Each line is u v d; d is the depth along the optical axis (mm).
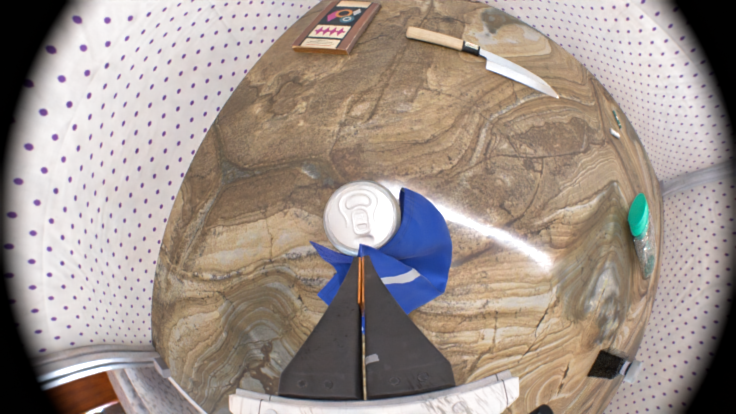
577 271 262
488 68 328
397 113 331
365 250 193
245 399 80
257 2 272
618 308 223
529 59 332
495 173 302
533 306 265
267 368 286
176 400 495
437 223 256
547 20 280
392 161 319
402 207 290
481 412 65
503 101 320
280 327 296
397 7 383
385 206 218
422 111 328
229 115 368
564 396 209
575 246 269
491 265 283
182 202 349
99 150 110
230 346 296
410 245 234
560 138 299
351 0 404
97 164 114
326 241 310
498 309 271
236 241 323
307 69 366
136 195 251
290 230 317
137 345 240
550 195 288
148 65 147
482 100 323
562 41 313
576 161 290
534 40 342
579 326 243
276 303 302
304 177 328
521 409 228
